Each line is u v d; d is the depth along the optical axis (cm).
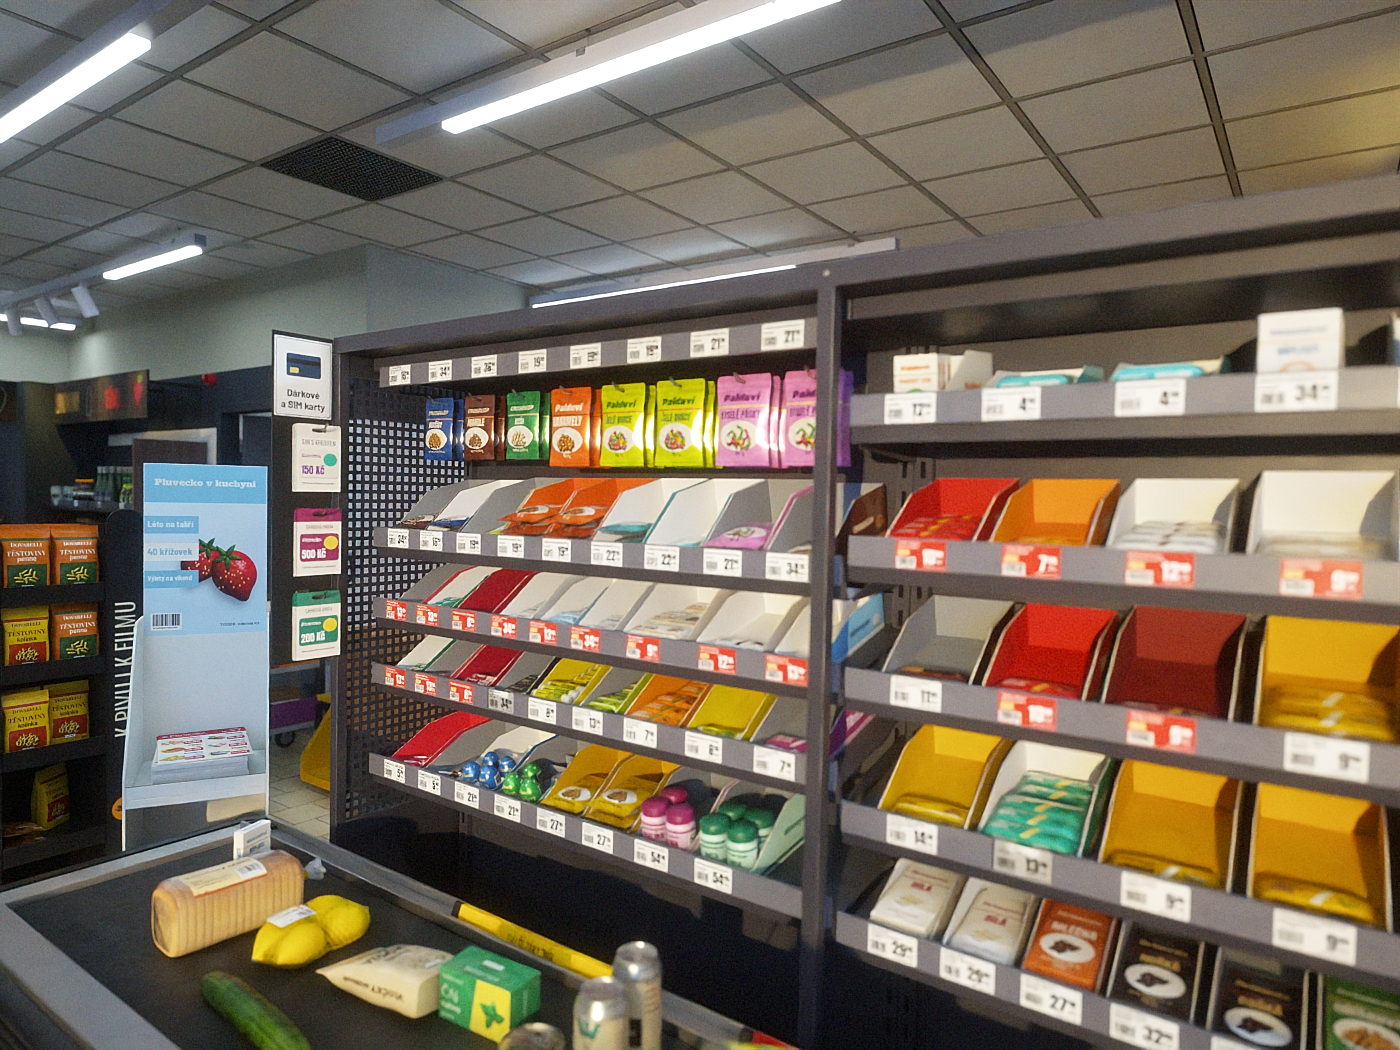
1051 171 383.1
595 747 177.8
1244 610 98.6
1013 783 129.6
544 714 161.8
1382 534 109.3
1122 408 103.5
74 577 282.7
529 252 530.1
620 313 139.2
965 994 117.0
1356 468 112.3
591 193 423.9
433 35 280.2
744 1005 168.5
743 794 156.6
